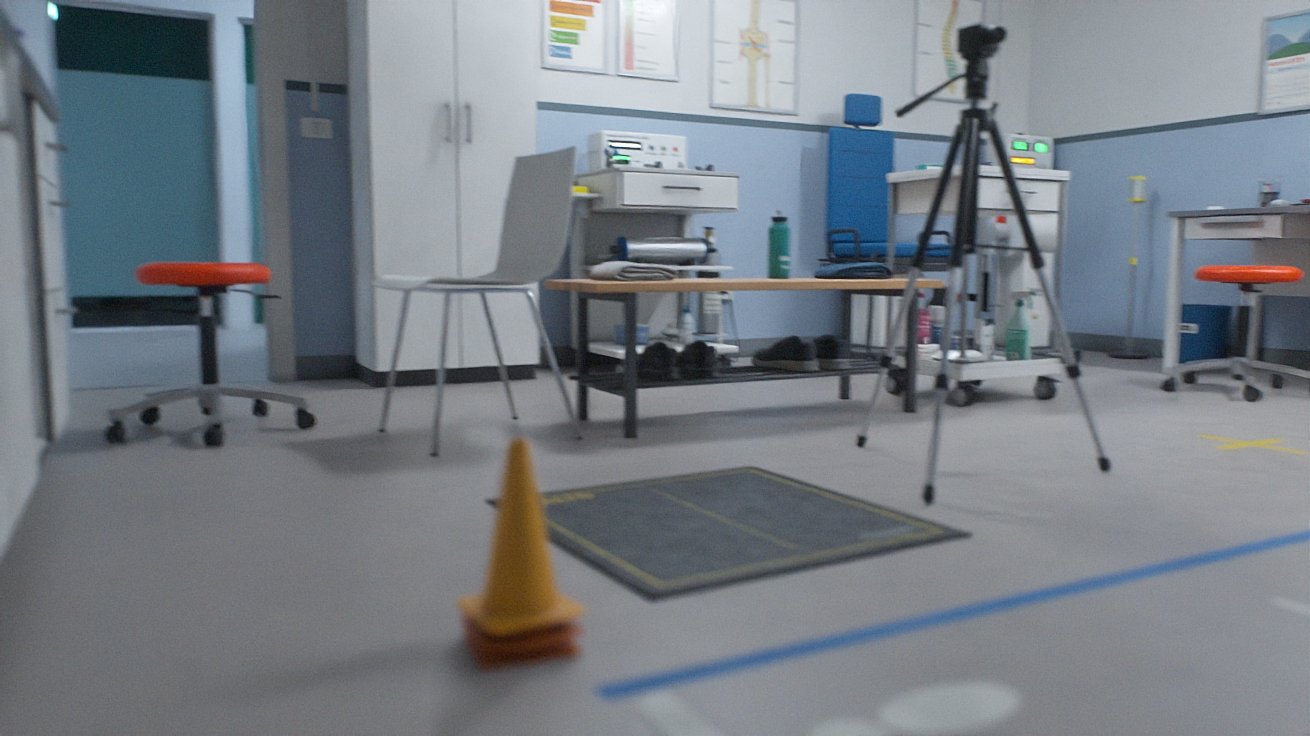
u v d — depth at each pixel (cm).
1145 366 479.9
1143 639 133.2
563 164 278.5
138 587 152.5
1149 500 210.8
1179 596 150.4
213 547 173.7
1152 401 360.0
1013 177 230.9
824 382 411.9
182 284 269.1
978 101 228.8
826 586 154.4
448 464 244.7
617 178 405.3
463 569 162.1
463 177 391.1
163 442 272.1
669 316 476.5
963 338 339.5
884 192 520.1
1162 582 156.9
